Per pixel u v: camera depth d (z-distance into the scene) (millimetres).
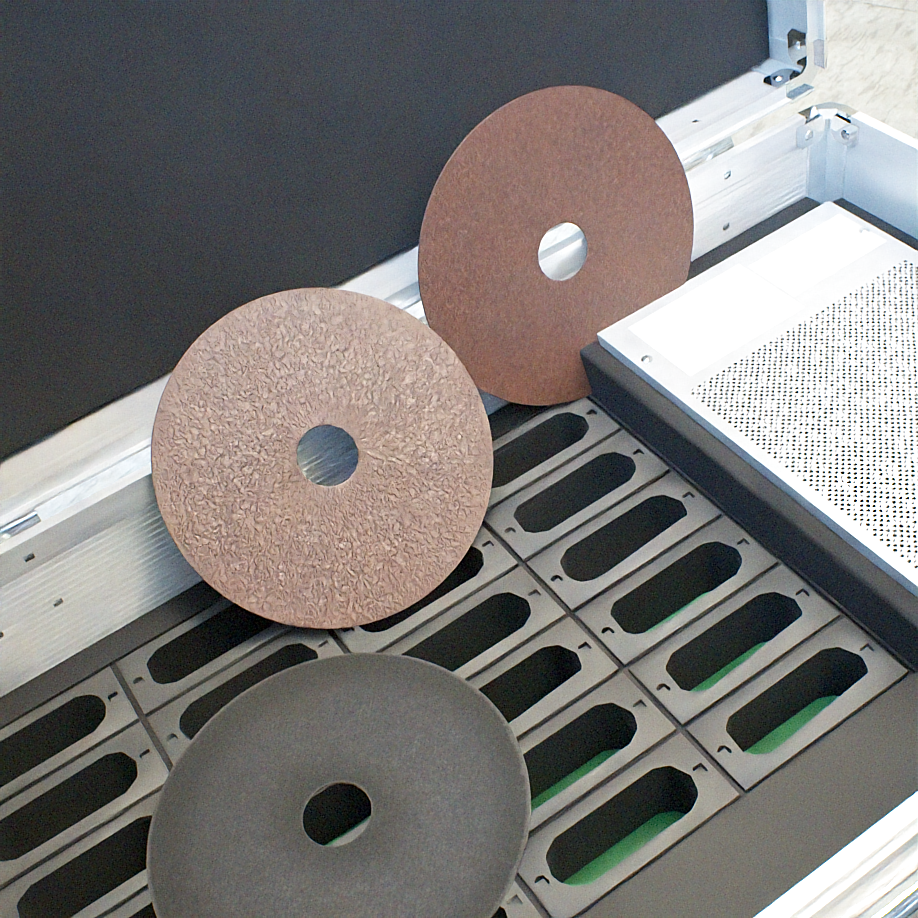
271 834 411
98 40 402
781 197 563
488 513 493
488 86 488
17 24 387
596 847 416
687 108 546
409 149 482
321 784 421
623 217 510
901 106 710
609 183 502
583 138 491
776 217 561
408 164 485
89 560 460
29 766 469
